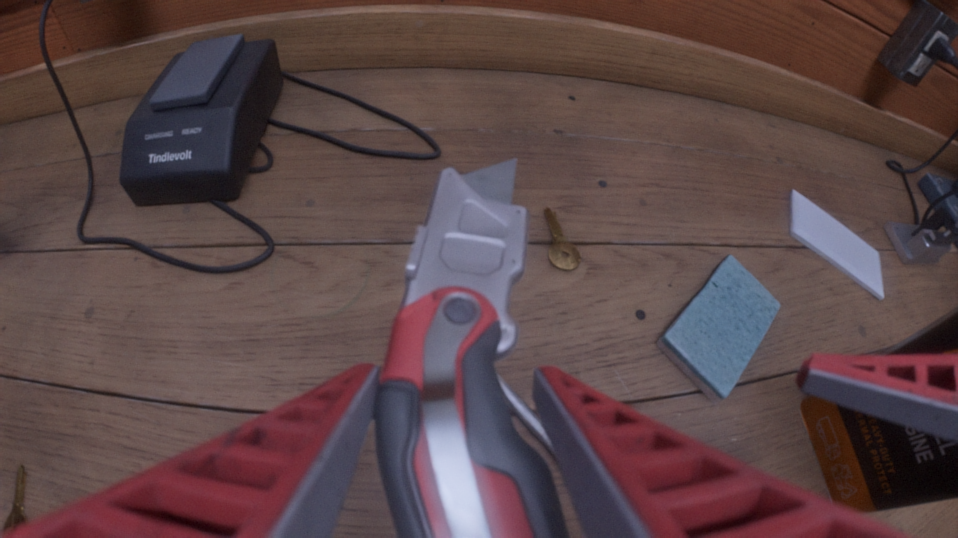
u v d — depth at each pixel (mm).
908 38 343
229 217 304
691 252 334
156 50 344
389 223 316
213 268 273
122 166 270
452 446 75
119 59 337
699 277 321
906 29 342
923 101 457
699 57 423
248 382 240
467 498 71
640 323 293
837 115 482
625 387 266
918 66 355
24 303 233
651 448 62
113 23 316
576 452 62
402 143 363
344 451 63
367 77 415
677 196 367
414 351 91
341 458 61
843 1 345
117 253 273
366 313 276
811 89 447
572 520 217
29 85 319
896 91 450
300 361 252
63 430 192
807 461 240
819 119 493
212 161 282
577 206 345
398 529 71
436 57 421
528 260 311
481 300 101
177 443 209
